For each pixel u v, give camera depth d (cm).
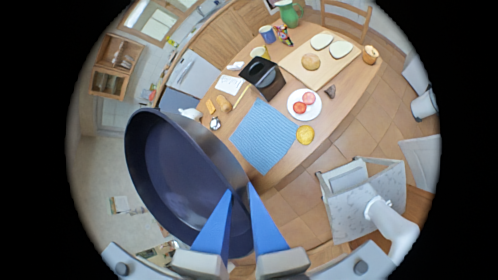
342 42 26.6
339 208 35.0
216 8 74.9
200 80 144.8
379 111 66.3
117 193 79.0
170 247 318.8
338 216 34.5
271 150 45.8
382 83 59.4
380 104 64.8
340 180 64.3
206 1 65.3
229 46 124.3
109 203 57.0
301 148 40.3
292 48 42.3
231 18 85.4
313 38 33.4
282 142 43.8
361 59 25.7
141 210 91.1
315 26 34.8
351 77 29.9
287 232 107.1
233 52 136.8
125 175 109.1
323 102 36.6
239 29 106.4
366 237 44.9
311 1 71.4
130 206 87.9
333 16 29.8
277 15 105.5
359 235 26.5
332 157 93.7
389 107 58.0
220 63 141.5
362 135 78.3
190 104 166.1
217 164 9.7
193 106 173.5
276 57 46.4
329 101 35.4
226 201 8.1
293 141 41.8
